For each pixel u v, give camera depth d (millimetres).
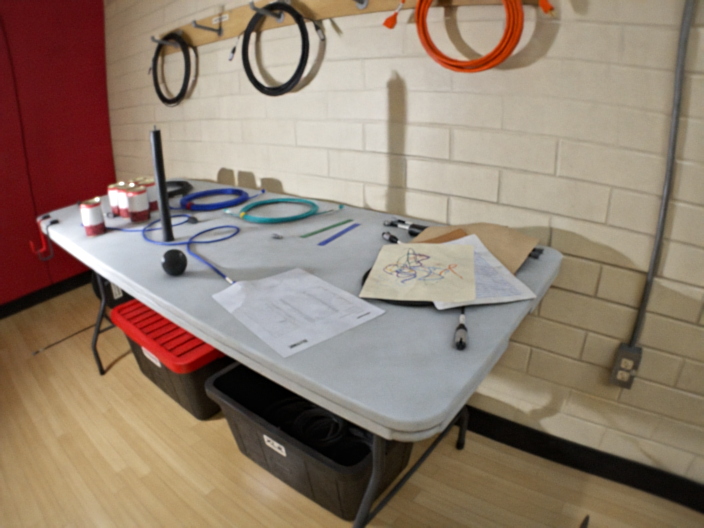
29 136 2072
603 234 1021
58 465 1231
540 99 1013
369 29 1236
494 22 1009
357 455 1390
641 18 783
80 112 2307
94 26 2195
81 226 1369
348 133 1414
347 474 967
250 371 1425
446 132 1207
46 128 2149
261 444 1231
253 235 1210
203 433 1474
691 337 929
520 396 1322
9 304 2201
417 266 934
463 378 611
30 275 2261
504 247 999
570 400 1212
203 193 1649
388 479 1225
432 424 544
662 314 970
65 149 2291
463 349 675
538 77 996
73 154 2346
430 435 556
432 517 1141
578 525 1039
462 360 653
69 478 1186
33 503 1074
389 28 1116
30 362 1792
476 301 802
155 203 1473
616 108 900
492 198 1187
